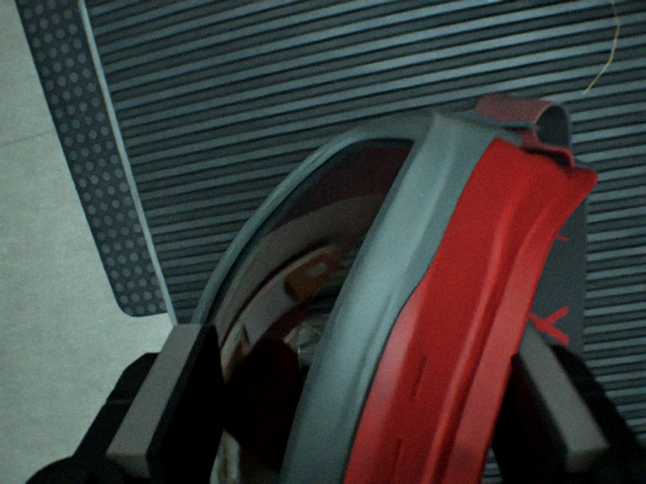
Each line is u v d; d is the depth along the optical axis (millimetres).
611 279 170
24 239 1201
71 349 1267
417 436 84
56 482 62
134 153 185
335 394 80
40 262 1211
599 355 178
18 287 1243
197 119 178
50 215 1171
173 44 172
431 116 93
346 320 81
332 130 172
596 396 84
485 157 91
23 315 1264
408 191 83
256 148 177
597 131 158
